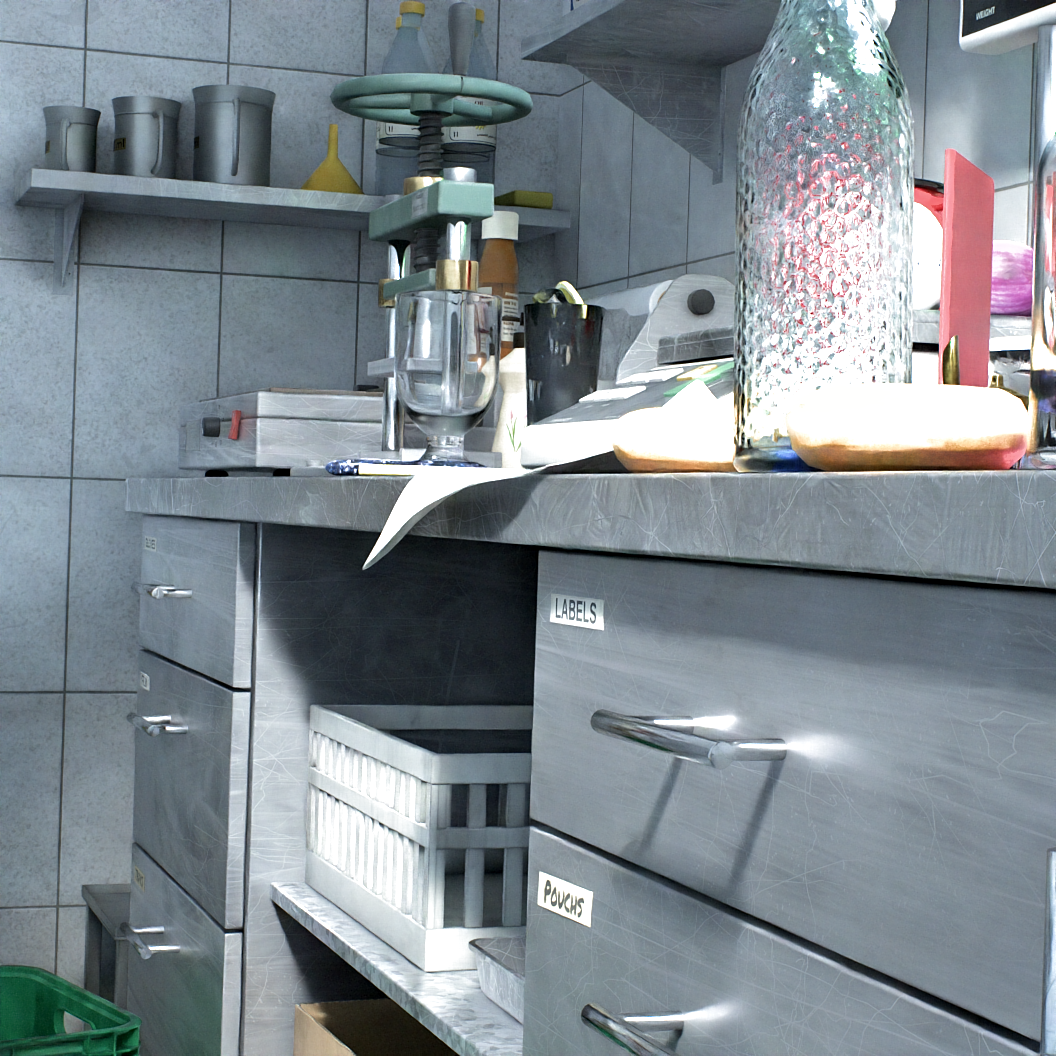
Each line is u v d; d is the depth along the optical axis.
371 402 2.195
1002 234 2.074
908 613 0.850
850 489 0.854
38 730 3.022
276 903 2.035
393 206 2.037
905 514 0.812
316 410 2.177
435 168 2.009
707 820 1.024
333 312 3.151
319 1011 2.051
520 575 2.140
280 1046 2.068
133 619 3.062
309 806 2.057
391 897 1.784
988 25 1.844
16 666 3.011
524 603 2.142
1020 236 2.044
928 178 2.210
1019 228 2.046
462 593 2.121
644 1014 1.038
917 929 0.836
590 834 1.167
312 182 2.988
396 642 2.100
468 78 1.936
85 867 3.045
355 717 2.070
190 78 3.079
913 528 0.806
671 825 1.064
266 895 2.062
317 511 1.677
